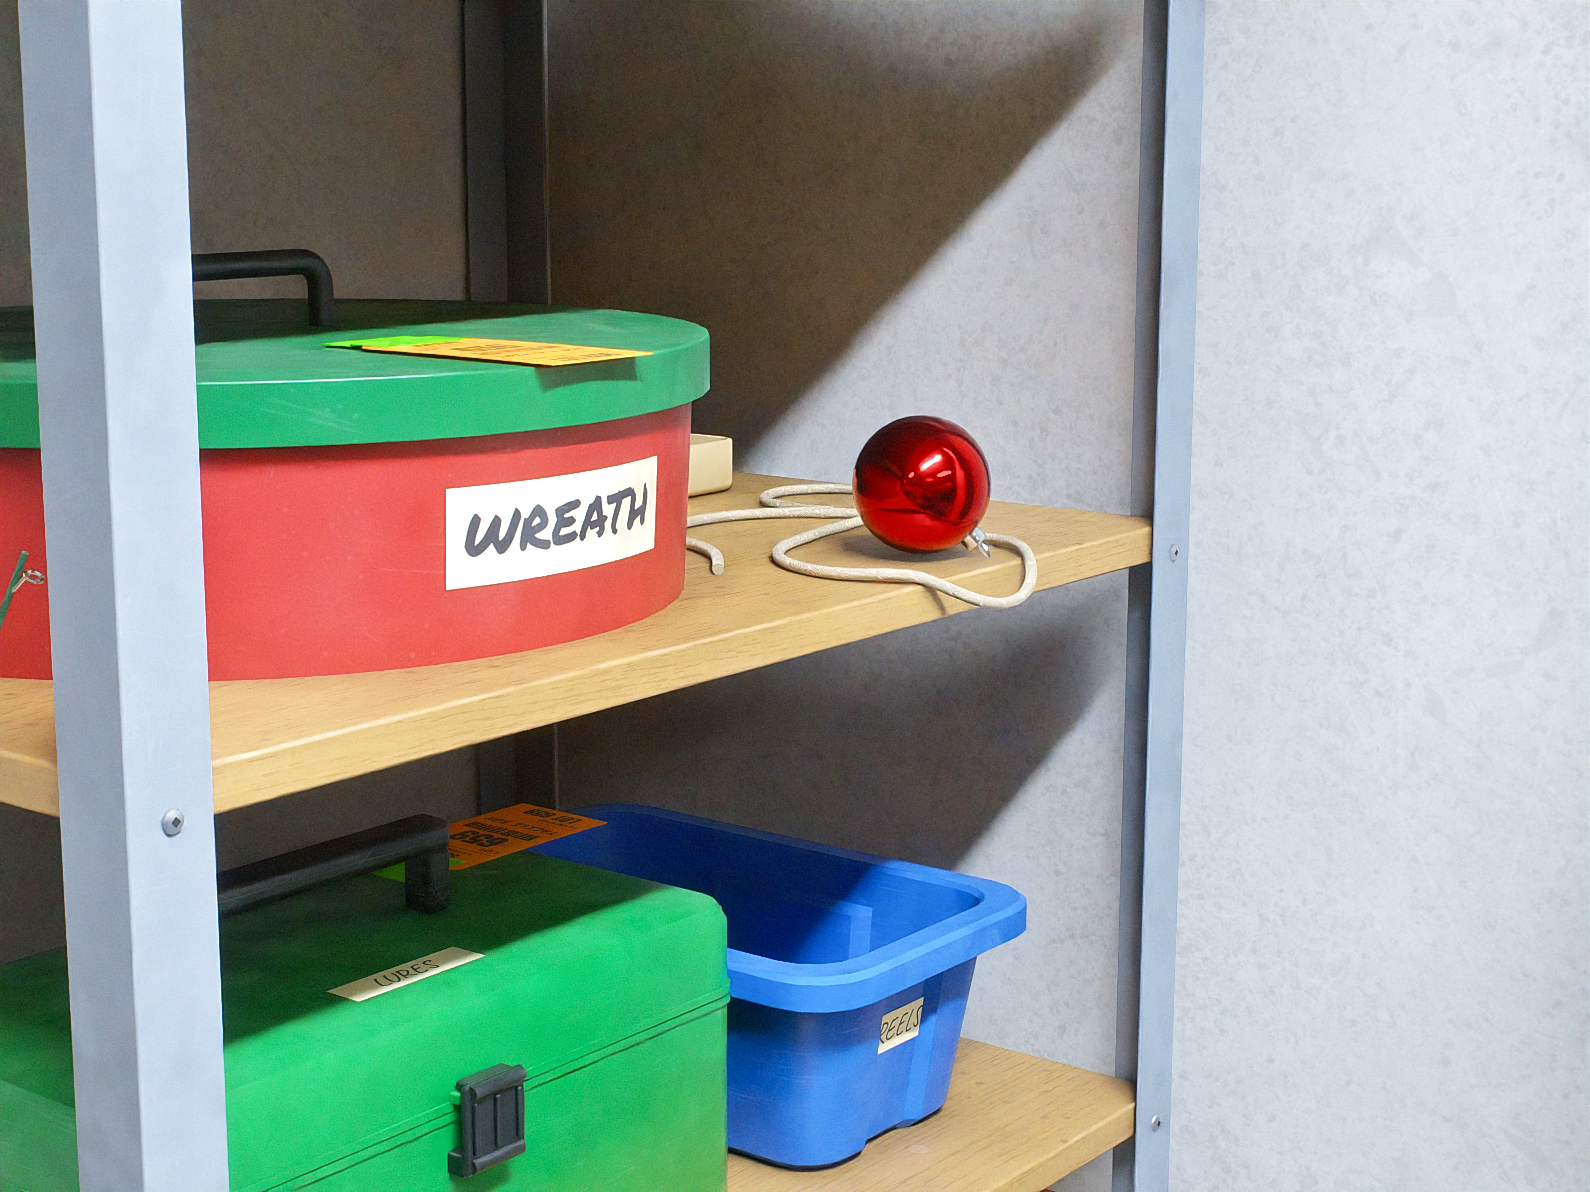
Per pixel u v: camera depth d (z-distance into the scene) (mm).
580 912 1191
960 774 1548
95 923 851
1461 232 1306
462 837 1307
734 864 1500
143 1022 847
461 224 1622
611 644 1053
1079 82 1428
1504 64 1279
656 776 1699
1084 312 1448
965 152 1481
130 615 823
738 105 1576
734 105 1578
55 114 801
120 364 809
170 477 830
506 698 974
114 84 795
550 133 1674
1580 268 1271
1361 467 1358
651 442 1092
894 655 1565
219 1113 878
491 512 1015
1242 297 1386
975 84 1470
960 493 1222
